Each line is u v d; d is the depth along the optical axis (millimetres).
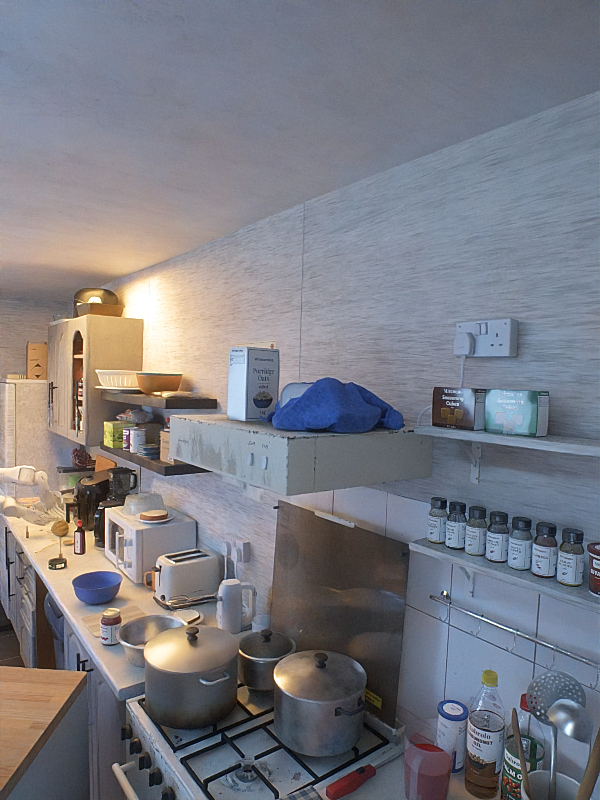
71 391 3085
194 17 849
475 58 935
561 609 1085
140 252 2571
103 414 2878
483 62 946
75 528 3097
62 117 1210
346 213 1621
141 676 1587
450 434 1161
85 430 2827
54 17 849
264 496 1993
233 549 2073
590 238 1037
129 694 1535
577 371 1062
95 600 2040
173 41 915
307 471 1109
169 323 2697
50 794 1311
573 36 856
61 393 3259
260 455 1155
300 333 1808
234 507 2174
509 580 1044
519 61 936
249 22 860
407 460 1300
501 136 1193
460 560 1139
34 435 3684
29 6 820
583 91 1022
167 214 1968
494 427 1113
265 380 1453
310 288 1765
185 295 2544
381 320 1505
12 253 2619
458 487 1297
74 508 3104
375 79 1021
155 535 2314
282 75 1017
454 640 1302
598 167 1021
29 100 1129
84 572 2414
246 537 2099
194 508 2473
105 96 1111
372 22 850
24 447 3648
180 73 1019
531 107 1096
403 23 848
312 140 1307
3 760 1169
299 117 1189
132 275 3139
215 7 824
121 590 2229
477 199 1247
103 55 960
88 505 3033
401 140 1287
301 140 1310
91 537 2939
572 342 1070
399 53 932
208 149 1381
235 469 1241
